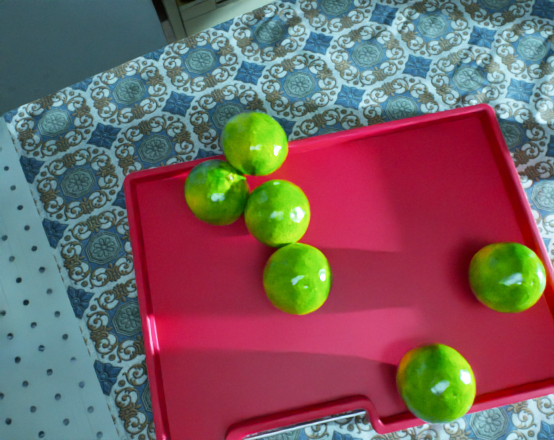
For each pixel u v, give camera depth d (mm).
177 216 393
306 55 452
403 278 379
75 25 723
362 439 359
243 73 447
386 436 360
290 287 321
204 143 427
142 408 365
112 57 833
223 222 355
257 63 450
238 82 444
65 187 415
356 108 437
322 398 354
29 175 418
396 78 445
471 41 457
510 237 388
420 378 309
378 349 364
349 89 442
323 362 361
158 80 445
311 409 342
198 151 425
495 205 396
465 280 379
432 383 304
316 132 430
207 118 434
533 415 364
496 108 437
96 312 385
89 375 373
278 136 342
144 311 356
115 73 447
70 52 774
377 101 439
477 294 345
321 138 396
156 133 430
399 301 374
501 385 357
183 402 353
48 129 431
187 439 346
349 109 436
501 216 393
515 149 425
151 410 365
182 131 430
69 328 383
